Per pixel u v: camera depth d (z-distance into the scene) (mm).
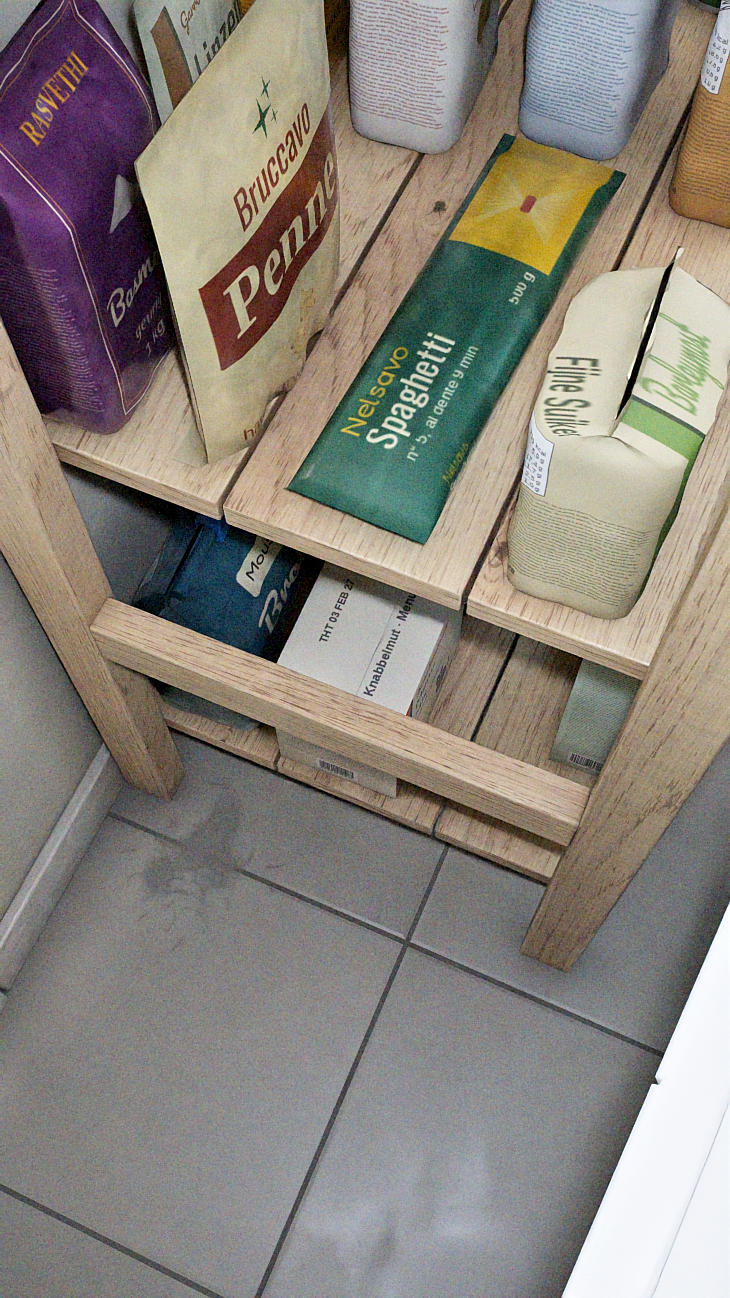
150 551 991
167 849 1075
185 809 1091
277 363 629
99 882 1063
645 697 552
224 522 833
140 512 944
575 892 831
